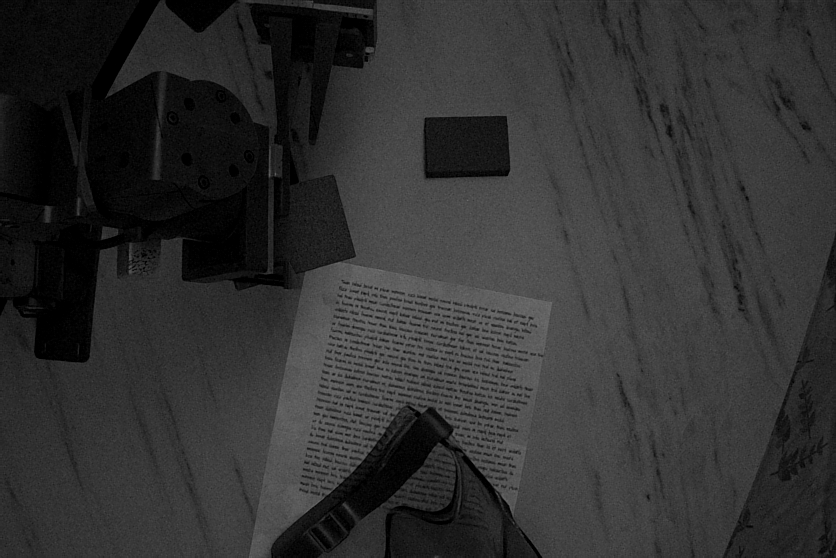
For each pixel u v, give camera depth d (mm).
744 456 764
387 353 791
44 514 773
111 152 319
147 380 793
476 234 807
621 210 807
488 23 844
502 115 826
